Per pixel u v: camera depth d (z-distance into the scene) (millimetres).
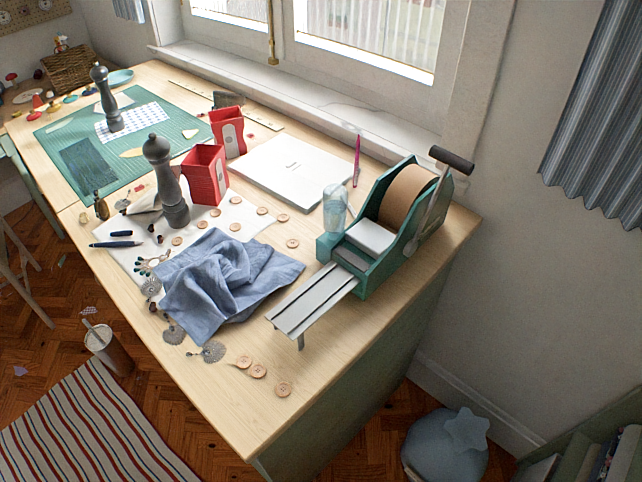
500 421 1198
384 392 1242
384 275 676
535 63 578
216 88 1250
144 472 1210
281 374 578
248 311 632
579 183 560
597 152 517
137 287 685
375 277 646
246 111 1118
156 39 1426
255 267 701
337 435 1040
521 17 549
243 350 605
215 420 525
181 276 641
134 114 1138
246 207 832
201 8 1329
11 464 1173
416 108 946
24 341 1551
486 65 630
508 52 601
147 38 1504
